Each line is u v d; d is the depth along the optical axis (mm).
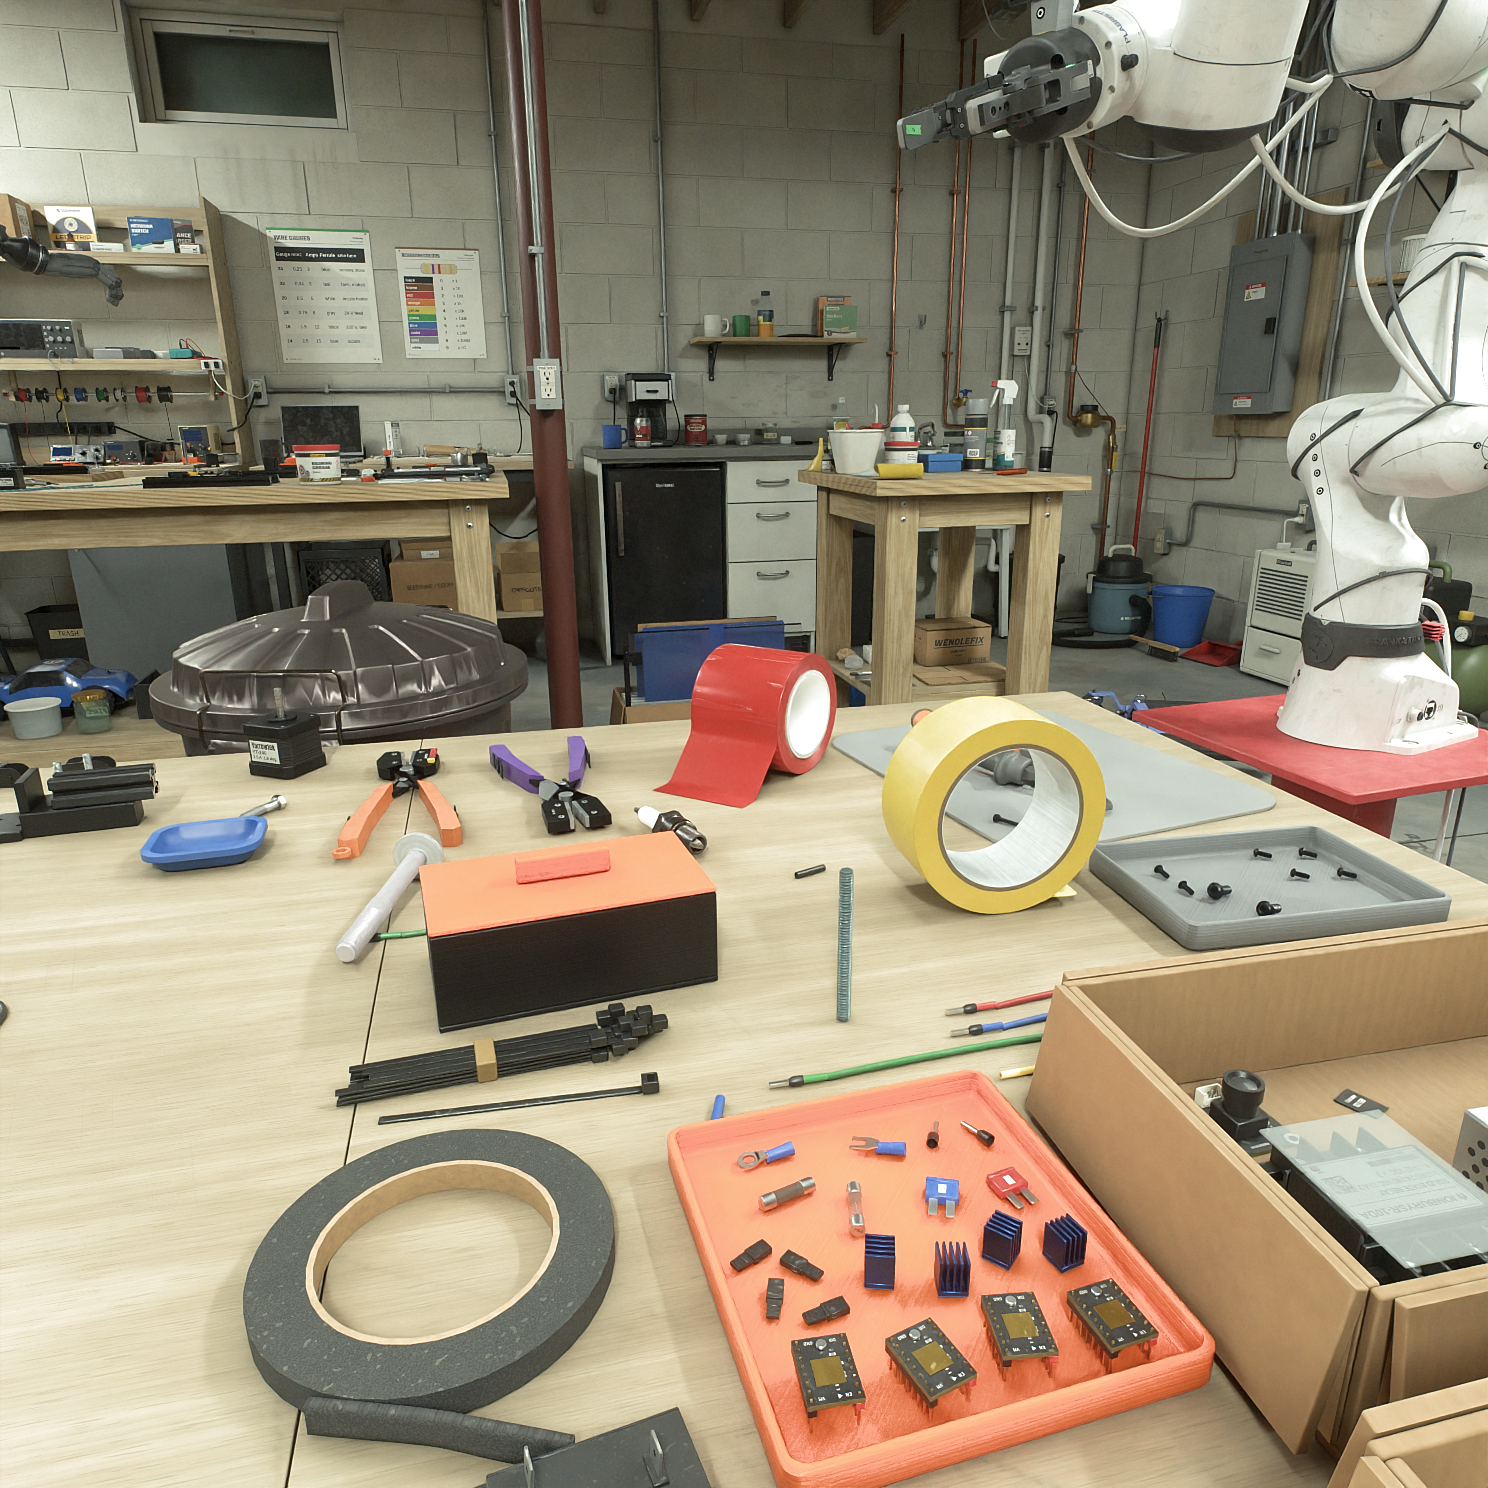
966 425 3016
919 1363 277
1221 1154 292
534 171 2466
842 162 4703
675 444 4872
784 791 744
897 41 4614
